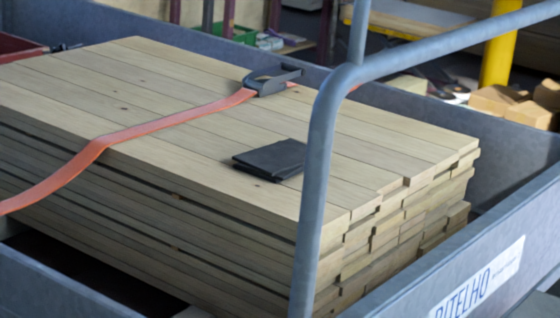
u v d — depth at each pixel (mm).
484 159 2839
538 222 2314
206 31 5366
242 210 1915
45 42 3877
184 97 2487
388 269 2169
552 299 2230
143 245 2114
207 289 2026
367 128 2400
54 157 2218
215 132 2262
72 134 2167
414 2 7401
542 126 4623
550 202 2350
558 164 2438
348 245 1971
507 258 2187
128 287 2245
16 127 2281
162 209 2045
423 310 1833
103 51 2819
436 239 2344
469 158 2368
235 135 2256
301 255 1405
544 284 2534
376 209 2031
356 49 1354
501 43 5513
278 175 2005
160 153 2100
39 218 2313
